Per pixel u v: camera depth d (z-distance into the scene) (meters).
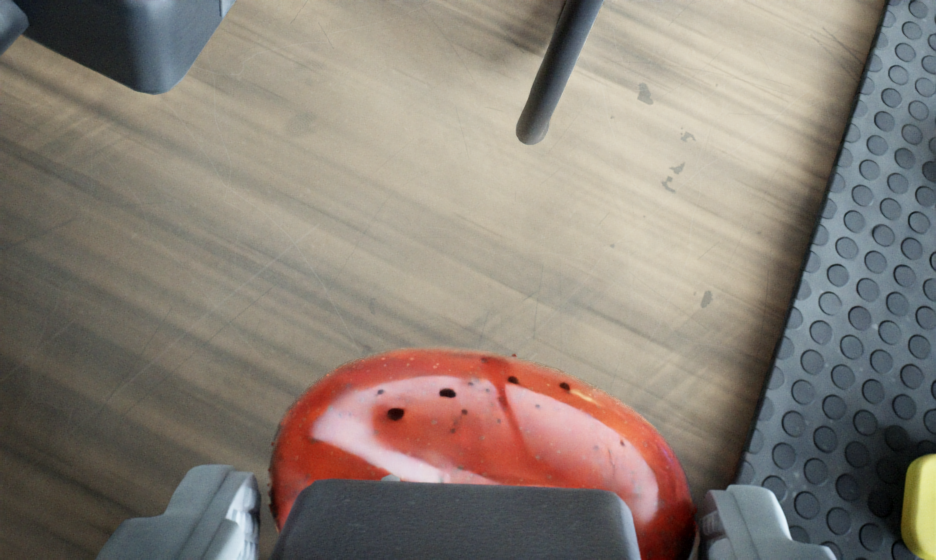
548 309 0.308
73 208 0.300
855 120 0.345
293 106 0.323
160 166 0.309
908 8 0.367
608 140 0.334
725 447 0.299
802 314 0.314
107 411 0.279
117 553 0.172
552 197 0.323
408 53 0.336
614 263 0.317
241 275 0.299
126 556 0.171
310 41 0.333
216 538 0.180
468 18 0.345
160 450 0.277
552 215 0.320
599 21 0.352
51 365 0.282
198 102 0.319
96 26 0.287
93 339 0.286
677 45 0.352
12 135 0.306
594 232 0.320
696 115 0.342
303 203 0.311
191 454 0.278
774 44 0.358
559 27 0.229
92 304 0.290
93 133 0.310
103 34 0.289
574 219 0.321
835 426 0.302
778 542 0.182
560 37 0.230
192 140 0.314
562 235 0.318
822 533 0.289
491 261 0.312
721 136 0.340
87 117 0.312
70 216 0.299
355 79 0.330
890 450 0.301
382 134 0.323
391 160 0.320
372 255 0.307
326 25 0.336
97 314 0.289
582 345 0.305
